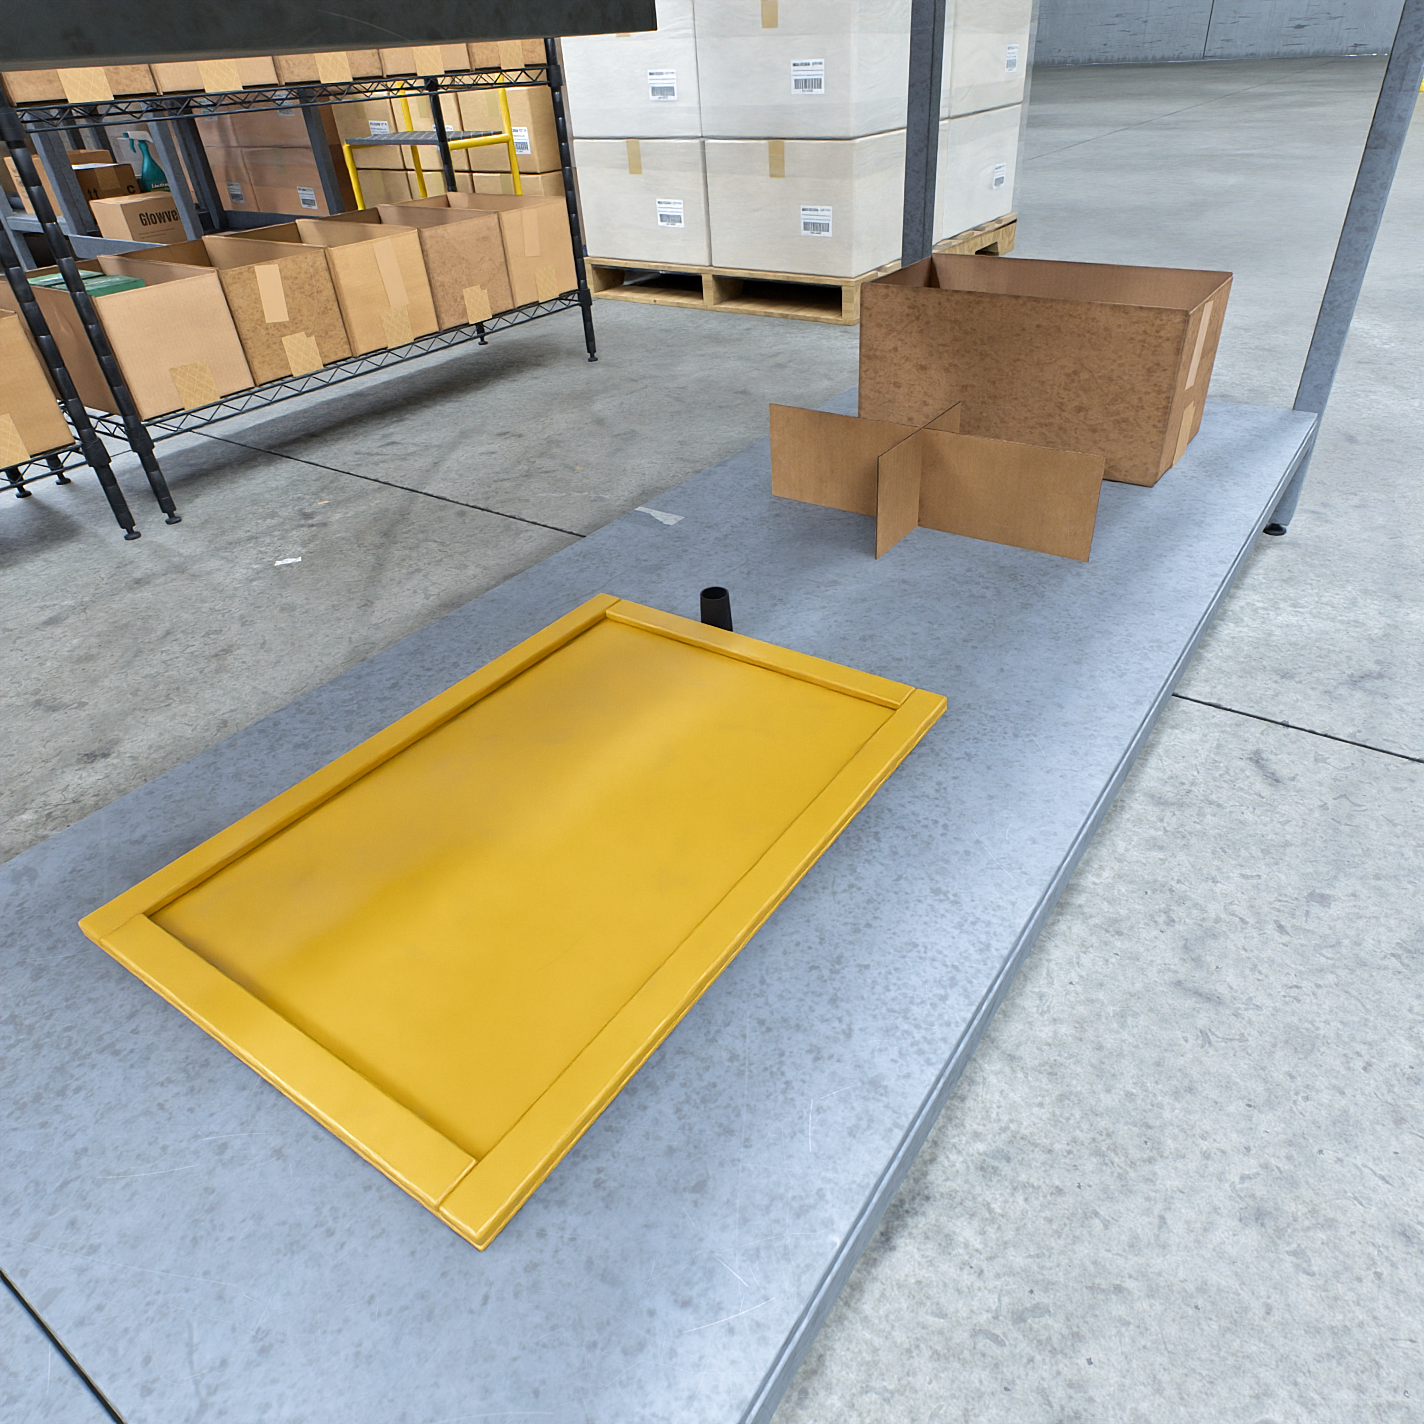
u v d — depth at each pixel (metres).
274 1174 0.527
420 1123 0.523
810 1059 0.568
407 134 3.071
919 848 0.709
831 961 0.627
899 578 1.057
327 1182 0.521
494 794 0.767
